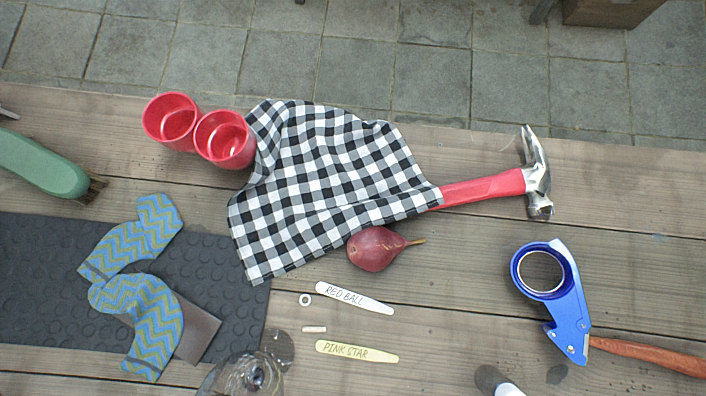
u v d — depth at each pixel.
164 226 0.505
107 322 0.480
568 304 0.428
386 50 1.498
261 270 0.495
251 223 0.514
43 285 0.493
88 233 0.510
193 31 1.525
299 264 0.497
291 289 0.493
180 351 0.464
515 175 0.489
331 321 0.483
